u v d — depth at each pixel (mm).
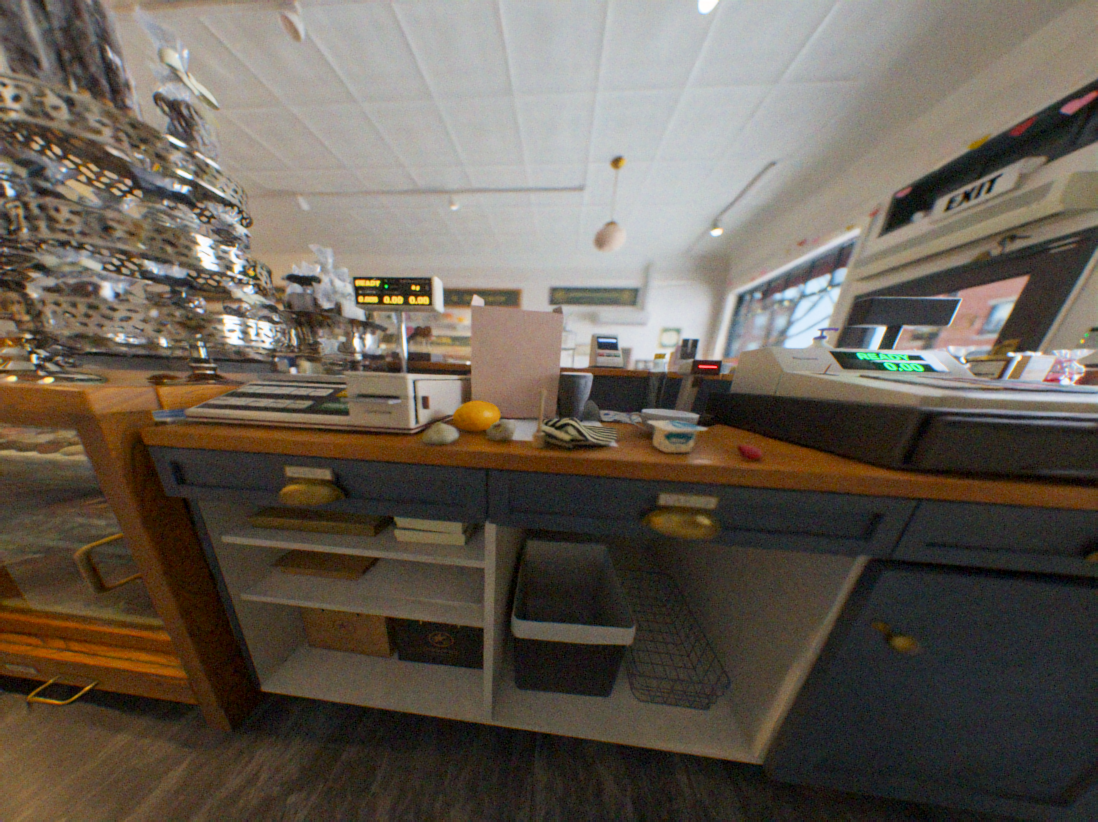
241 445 351
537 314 506
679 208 2711
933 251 1575
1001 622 329
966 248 1513
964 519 290
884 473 293
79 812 425
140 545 393
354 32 1405
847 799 471
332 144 2110
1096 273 1154
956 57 1407
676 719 509
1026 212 1247
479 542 457
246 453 354
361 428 377
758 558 491
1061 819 404
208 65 1586
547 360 536
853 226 2117
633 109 1746
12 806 428
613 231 2184
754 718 469
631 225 3035
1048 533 294
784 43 1380
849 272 2004
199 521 423
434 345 4469
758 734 458
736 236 3174
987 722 375
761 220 2848
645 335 4151
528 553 719
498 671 533
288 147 2154
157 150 367
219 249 427
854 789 428
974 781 409
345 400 339
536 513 341
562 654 498
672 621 715
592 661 500
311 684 541
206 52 1524
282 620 567
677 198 2561
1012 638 334
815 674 383
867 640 346
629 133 1908
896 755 409
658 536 331
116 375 558
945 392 312
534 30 1368
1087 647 328
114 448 351
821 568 378
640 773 492
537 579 738
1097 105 1255
